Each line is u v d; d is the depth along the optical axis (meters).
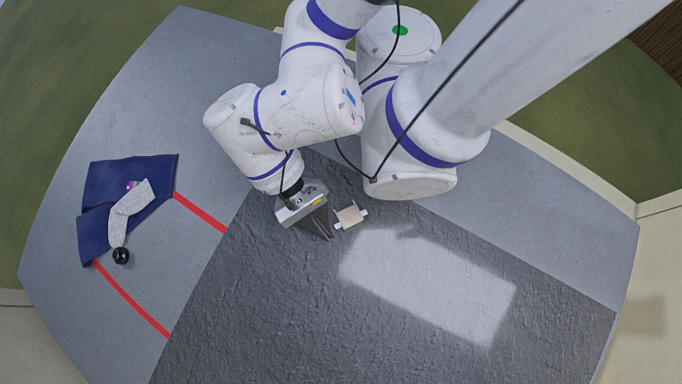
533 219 0.679
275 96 0.359
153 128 0.763
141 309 0.620
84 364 0.559
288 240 0.671
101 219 0.667
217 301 0.630
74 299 0.616
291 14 0.398
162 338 0.601
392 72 0.459
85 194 0.685
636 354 0.914
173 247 0.667
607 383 0.993
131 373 0.567
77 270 0.641
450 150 0.351
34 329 0.589
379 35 0.471
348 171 0.715
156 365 0.577
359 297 0.635
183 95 0.792
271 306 0.629
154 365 0.579
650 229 1.211
